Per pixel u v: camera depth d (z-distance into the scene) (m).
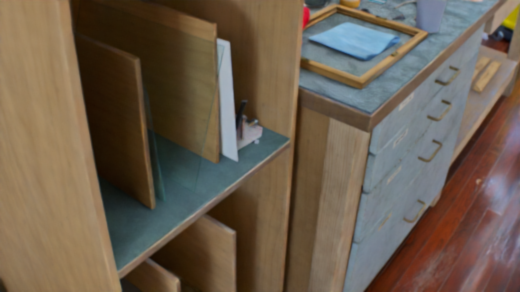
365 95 1.081
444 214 2.063
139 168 0.895
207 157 1.051
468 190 2.187
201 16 1.123
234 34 1.088
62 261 0.921
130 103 0.824
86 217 0.755
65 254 0.892
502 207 2.098
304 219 1.327
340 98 1.068
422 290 1.748
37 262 1.031
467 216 2.054
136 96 0.805
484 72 2.574
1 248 1.184
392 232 1.590
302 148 1.222
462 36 1.392
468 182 2.231
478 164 2.339
